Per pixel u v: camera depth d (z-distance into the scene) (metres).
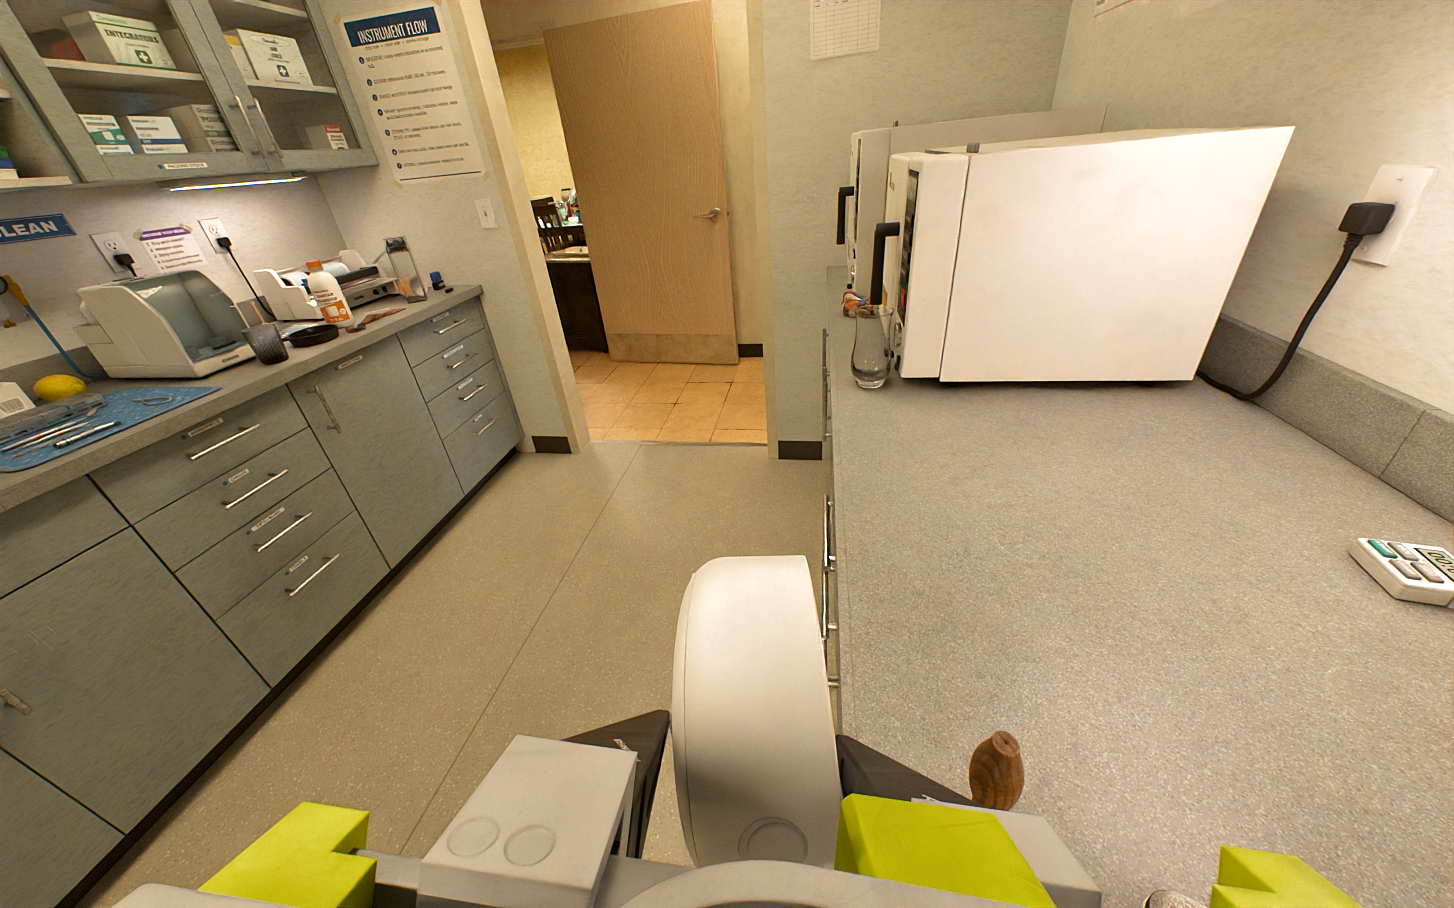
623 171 3.041
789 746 0.118
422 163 2.022
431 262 2.236
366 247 2.258
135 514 1.135
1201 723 0.399
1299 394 0.729
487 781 0.078
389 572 1.903
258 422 1.382
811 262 1.937
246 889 0.069
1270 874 0.071
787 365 2.167
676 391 3.196
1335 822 0.338
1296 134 0.758
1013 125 1.160
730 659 0.128
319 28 1.803
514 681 1.489
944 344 0.890
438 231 2.156
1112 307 0.810
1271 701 0.409
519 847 0.068
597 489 2.321
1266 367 0.784
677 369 3.519
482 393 2.299
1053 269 0.799
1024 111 1.589
